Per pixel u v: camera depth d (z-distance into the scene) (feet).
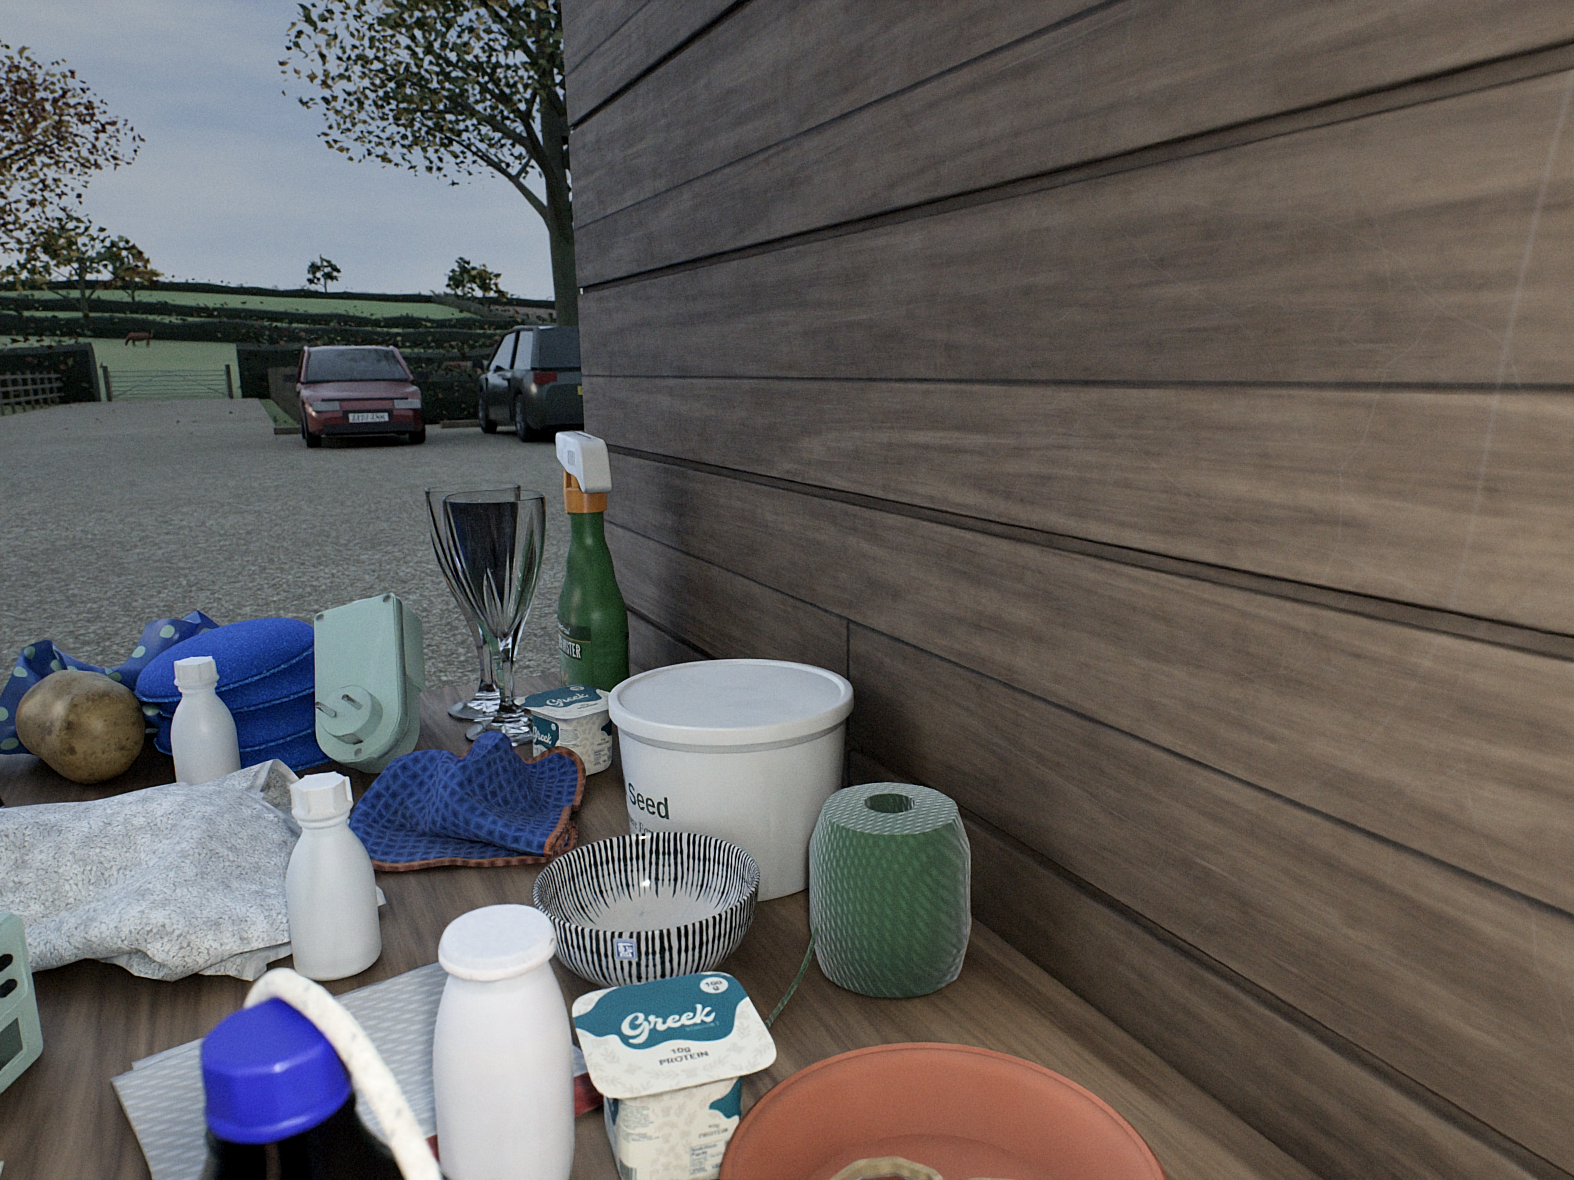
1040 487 1.616
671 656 3.200
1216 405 1.308
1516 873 1.046
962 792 1.887
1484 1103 1.099
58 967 1.790
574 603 2.994
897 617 2.022
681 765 1.894
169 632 2.803
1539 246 0.971
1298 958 1.284
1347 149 1.125
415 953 1.809
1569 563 0.975
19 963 1.520
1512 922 1.054
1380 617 1.156
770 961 1.764
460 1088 1.145
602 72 3.215
